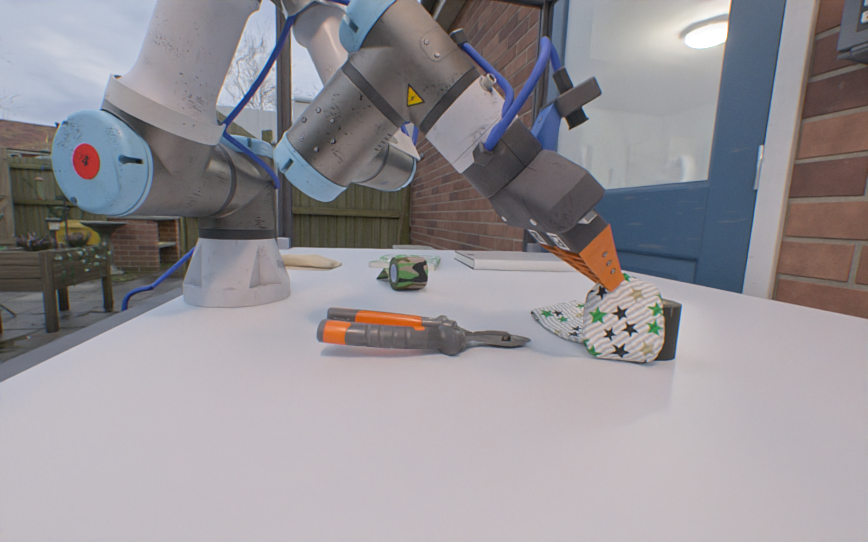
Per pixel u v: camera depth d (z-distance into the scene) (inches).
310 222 165.31
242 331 13.79
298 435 7.46
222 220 17.22
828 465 7.15
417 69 10.02
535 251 52.88
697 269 35.23
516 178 10.58
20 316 115.93
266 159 18.20
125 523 5.23
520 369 11.24
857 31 22.07
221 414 8.12
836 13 25.44
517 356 12.31
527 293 23.29
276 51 14.74
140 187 12.34
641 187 42.21
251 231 17.86
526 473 6.59
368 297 20.39
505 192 10.83
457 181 104.79
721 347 14.08
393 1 9.66
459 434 7.71
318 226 166.25
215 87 13.39
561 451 7.27
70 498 5.64
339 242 169.67
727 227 32.50
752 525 5.62
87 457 6.57
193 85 12.70
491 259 33.78
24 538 4.94
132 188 12.13
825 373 11.86
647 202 40.88
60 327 107.20
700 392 10.13
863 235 24.08
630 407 9.14
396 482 6.25
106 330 13.67
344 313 13.05
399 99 10.55
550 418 8.48
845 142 24.95
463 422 8.17
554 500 5.98
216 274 17.02
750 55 30.77
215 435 7.36
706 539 5.34
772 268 28.67
